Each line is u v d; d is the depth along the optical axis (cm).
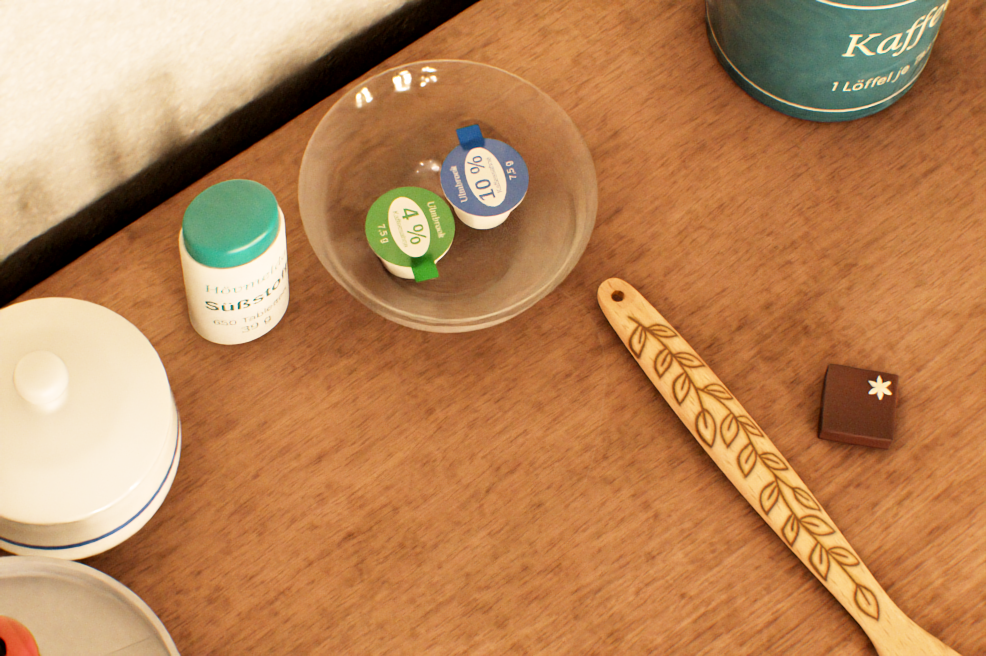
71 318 95.5
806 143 108.8
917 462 102.6
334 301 104.5
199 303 100.4
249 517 100.3
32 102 97.0
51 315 95.5
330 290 104.7
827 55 104.1
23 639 82.5
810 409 103.4
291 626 98.4
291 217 106.1
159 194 110.1
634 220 106.8
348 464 101.4
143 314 103.9
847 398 102.6
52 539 94.0
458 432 102.3
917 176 108.4
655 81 109.8
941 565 100.7
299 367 103.2
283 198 106.5
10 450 92.6
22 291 108.5
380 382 103.1
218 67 104.7
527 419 102.6
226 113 108.4
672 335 102.9
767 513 100.2
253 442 101.7
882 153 108.8
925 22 103.7
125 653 91.4
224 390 102.6
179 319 103.9
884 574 100.4
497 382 103.3
